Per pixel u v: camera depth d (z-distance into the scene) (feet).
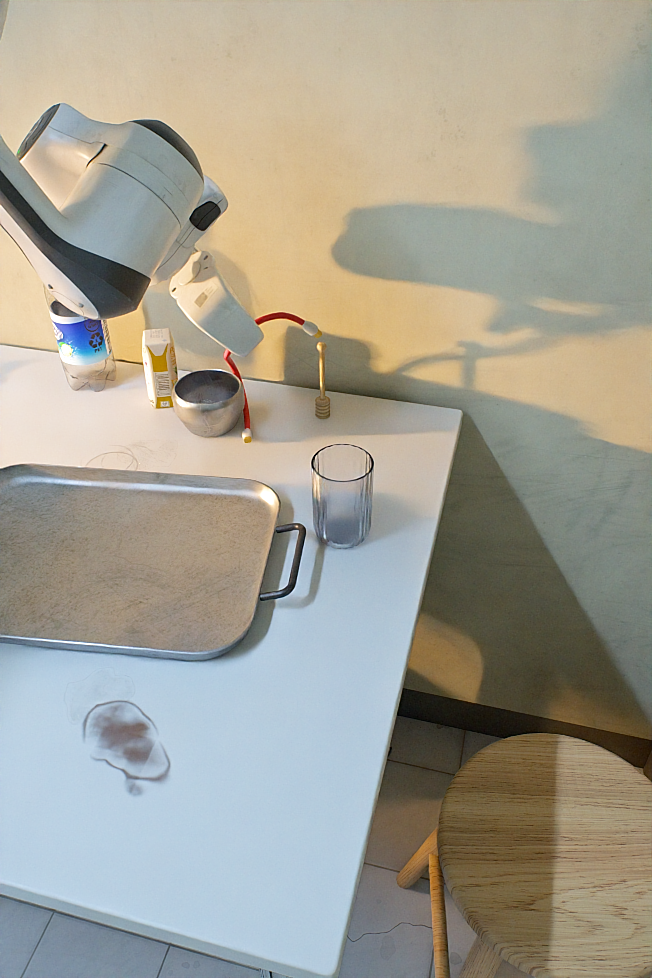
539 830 3.085
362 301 3.438
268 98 3.018
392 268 3.312
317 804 2.143
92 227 2.205
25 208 2.067
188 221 2.676
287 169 3.167
